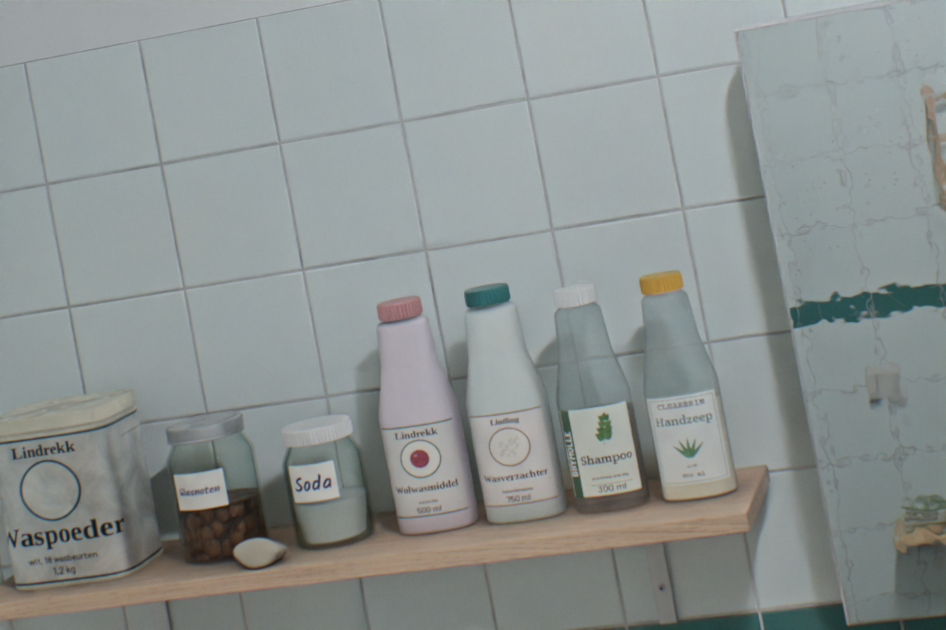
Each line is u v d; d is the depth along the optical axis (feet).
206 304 7.950
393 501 7.781
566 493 7.533
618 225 7.540
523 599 7.663
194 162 7.949
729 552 7.466
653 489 7.343
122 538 7.519
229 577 7.236
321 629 7.864
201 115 7.936
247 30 7.881
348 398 7.815
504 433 7.210
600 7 7.537
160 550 7.770
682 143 7.474
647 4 7.494
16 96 8.129
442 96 7.694
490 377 7.235
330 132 7.809
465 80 7.671
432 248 7.723
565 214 7.588
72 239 8.084
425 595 7.757
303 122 7.834
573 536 6.923
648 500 7.191
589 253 7.569
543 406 7.234
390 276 7.762
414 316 7.352
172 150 7.970
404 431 7.301
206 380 7.957
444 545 7.085
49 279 8.112
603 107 7.543
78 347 8.089
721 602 7.478
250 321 7.906
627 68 7.517
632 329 7.536
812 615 7.397
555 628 7.635
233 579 7.232
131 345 8.032
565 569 7.620
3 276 8.162
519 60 7.623
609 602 7.582
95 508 7.505
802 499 7.396
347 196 7.797
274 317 7.881
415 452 7.293
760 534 7.436
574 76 7.568
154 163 7.992
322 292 7.830
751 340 7.428
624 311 7.541
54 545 7.543
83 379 8.088
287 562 7.260
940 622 7.285
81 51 8.061
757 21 7.396
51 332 8.116
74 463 7.517
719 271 7.451
